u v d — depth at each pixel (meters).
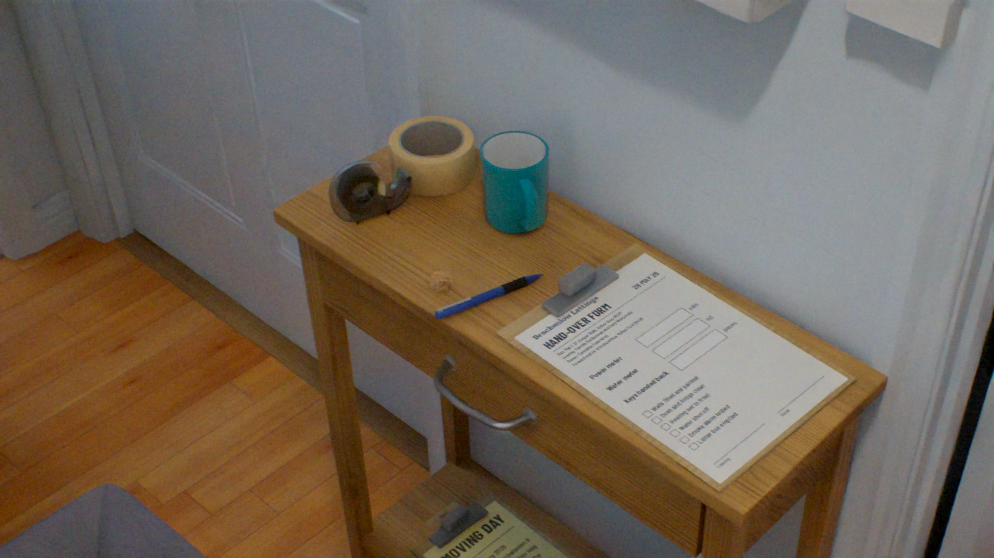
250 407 2.506
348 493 1.973
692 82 1.445
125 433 2.451
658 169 1.553
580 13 1.509
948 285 1.335
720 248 1.550
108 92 2.614
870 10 1.188
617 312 1.506
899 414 1.473
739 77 1.396
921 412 1.452
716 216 1.527
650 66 1.476
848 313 1.464
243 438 2.447
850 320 1.467
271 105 2.215
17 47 2.598
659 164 1.548
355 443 1.914
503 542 2.041
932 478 1.545
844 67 1.297
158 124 2.543
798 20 1.306
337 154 2.152
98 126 2.688
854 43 1.274
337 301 1.676
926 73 1.237
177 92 2.422
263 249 2.505
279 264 2.491
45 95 2.633
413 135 1.700
